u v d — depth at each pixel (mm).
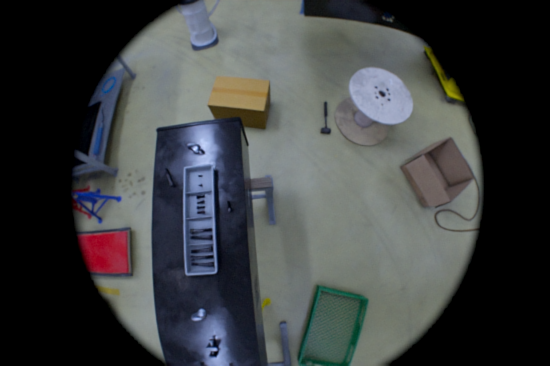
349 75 1864
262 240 1464
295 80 1830
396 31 2109
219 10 2125
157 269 623
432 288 1376
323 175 1597
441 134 1726
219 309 598
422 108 1794
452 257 1436
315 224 1499
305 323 1322
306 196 1552
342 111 1735
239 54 1911
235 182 703
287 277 1402
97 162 1333
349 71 1877
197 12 1531
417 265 1425
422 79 1899
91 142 1436
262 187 960
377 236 1482
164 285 611
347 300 1364
